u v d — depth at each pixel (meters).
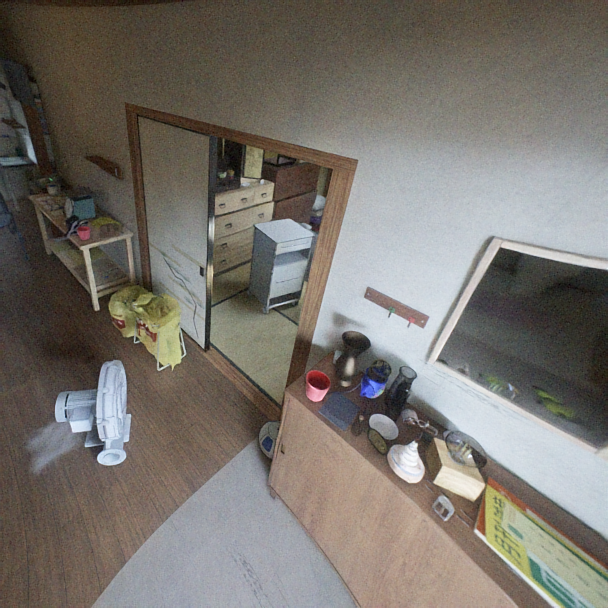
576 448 1.171
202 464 2.129
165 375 2.710
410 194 1.235
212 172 2.135
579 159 0.948
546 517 1.231
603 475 1.167
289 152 1.579
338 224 1.499
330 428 1.369
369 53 1.198
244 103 1.694
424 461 1.286
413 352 1.421
